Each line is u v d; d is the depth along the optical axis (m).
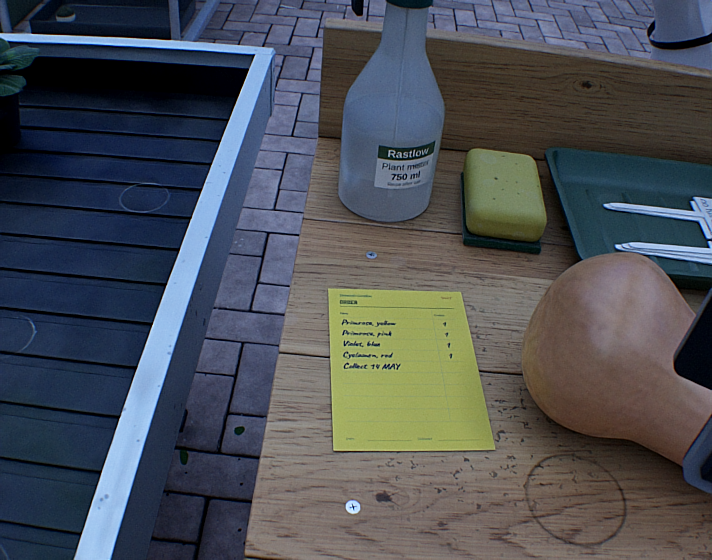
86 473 0.589
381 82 0.544
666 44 0.700
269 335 1.704
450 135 0.701
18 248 0.785
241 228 1.993
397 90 0.542
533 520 0.415
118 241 0.808
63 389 0.647
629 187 0.687
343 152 0.598
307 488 0.421
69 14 2.451
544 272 0.586
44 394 0.641
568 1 3.646
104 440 0.611
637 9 3.693
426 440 0.452
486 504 0.422
